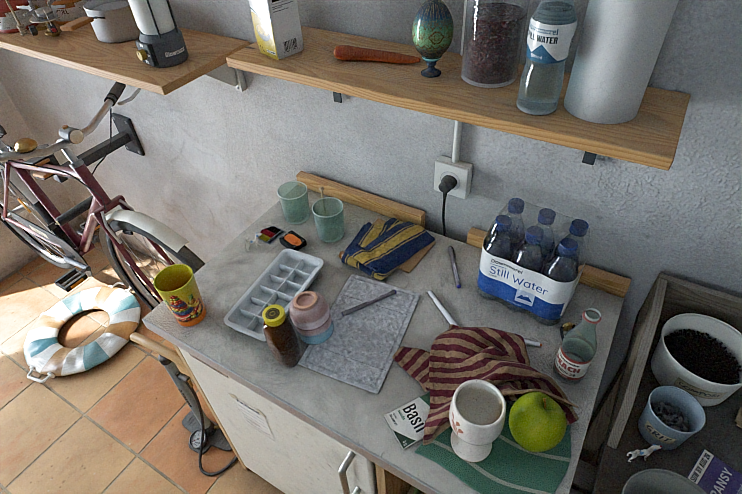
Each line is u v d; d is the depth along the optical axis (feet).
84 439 5.974
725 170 2.741
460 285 3.607
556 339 3.250
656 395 2.835
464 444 2.691
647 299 3.364
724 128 2.616
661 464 2.751
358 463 3.216
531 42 2.274
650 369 3.196
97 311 7.501
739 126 2.573
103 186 7.582
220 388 3.881
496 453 2.704
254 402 3.618
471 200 3.841
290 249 3.862
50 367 6.603
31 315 7.502
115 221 5.040
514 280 3.232
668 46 2.516
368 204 4.333
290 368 3.180
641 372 2.885
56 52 4.004
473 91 2.709
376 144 4.018
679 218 3.055
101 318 7.393
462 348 3.044
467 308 3.479
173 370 4.939
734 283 3.131
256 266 3.896
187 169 5.901
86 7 4.068
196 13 4.174
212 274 3.852
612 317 3.361
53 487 5.563
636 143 2.245
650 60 2.183
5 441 6.003
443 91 2.726
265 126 4.618
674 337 3.174
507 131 2.482
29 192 6.021
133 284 6.065
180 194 6.384
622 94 2.271
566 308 3.327
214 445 5.800
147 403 6.295
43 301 7.708
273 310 2.935
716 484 2.650
